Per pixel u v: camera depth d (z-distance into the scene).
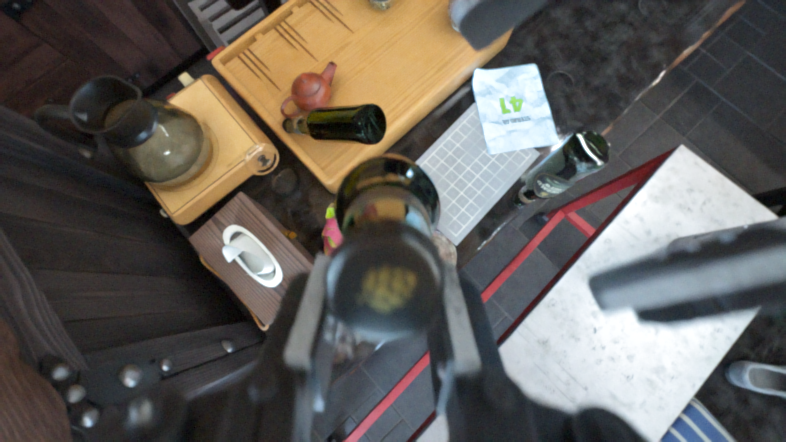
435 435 0.590
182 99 0.628
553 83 0.683
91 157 0.586
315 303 0.076
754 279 0.060
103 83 0.458
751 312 0.063
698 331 0.617
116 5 1.161
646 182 0.685
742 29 1.548
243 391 0.057
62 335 0.295
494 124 0.657
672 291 0.067
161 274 0.564
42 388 0.204
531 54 0.699
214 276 0.734
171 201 0.584
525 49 0.702
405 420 1.223
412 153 0.656
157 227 0.682
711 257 0.064
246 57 0.644
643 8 0.718
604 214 1.371
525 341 0.621
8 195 0.408
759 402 0.804
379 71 0.626
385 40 0.641
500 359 0.070
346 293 0.065
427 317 0.066
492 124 0.657
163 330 0.462
